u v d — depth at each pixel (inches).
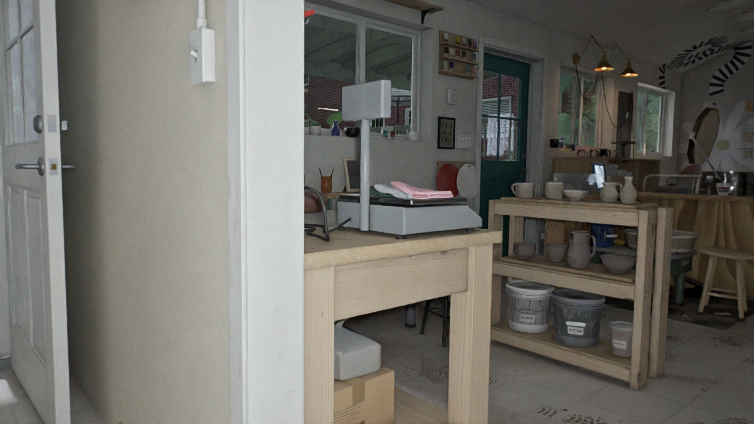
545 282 103.72
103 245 74.00
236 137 40.05
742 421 80.08
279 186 41.72
